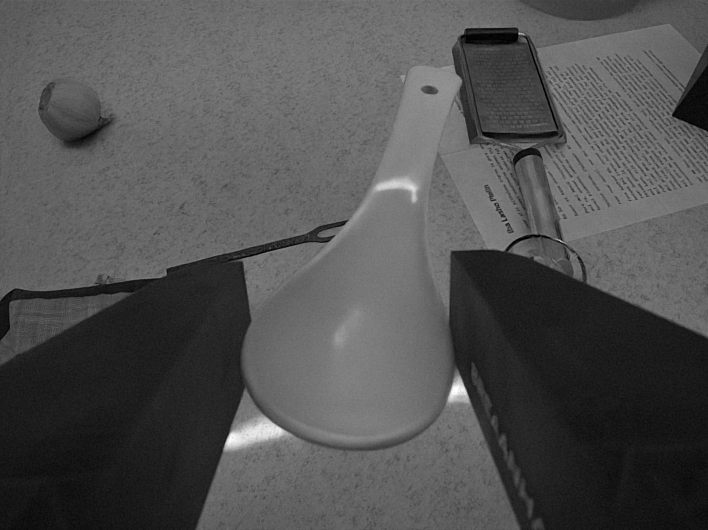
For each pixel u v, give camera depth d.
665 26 0.469
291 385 0.103
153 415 0.057
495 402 0.076
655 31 0.464
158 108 0.415
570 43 0.455
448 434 0.275
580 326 0.071
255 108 0.413
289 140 0.393
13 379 0.064
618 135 0.393
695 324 0.308
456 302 0.103
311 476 0.265
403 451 0.271
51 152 0.390
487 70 0.424
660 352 0.063
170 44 0.460
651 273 0.327
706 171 0.373
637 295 0.319
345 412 0.102
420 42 0.457
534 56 0.428
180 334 0.074
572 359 0.062
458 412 0.282
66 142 0.396
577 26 0.469
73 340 0.074
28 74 0.442
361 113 0.408
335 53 0.450
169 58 0.449
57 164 0.383
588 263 0.332
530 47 0.436
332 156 0.384
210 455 0.077
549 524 0.055
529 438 0.061
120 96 0.423
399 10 0.484
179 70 0.440
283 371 0.104
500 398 0.073
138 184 0.372
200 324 0.077
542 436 0.056
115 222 0.353
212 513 0.256
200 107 0.415
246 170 0.377
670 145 0.387
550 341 0.067
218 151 0.388
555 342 0.067
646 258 0.333
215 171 0.377
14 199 0.366
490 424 0.080
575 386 0.057
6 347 0.301
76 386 0.061
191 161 0.383
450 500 0.258
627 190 0.364
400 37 0.461
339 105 0.414
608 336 0.068
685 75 0.431
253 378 0.093
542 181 0.341
